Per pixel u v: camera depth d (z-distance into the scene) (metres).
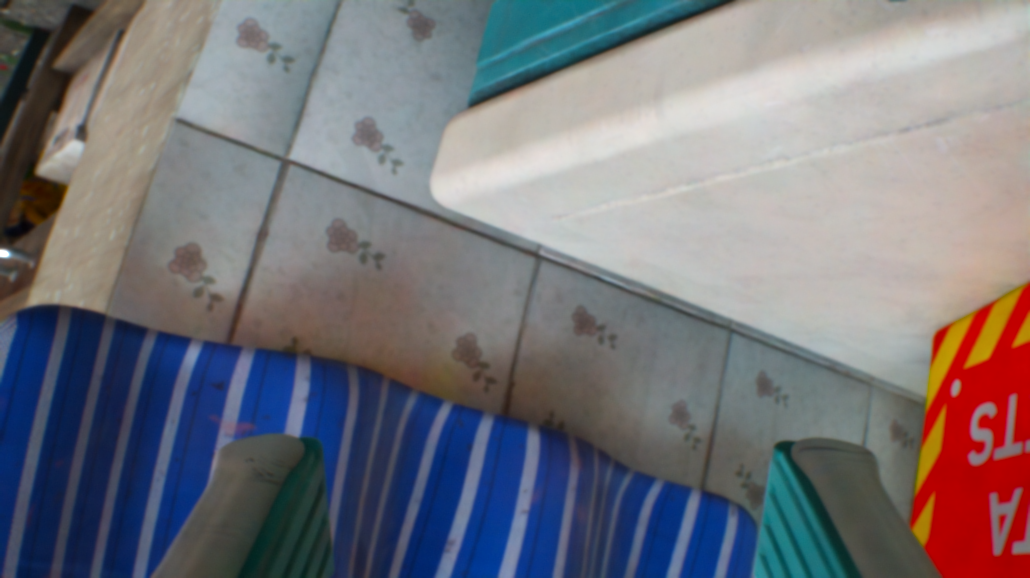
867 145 0.318
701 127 0.335
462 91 0.589
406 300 0.549
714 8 0.349
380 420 0.490
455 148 0.439
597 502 0.557
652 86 0.346
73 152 1.494
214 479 0.131
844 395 0.745
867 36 0.276
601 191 0.401
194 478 0.455
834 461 0.131
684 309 0.664
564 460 0.535
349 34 0.552
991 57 0.257
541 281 0.601
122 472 0.440
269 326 0.503
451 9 0.592
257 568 0.110
